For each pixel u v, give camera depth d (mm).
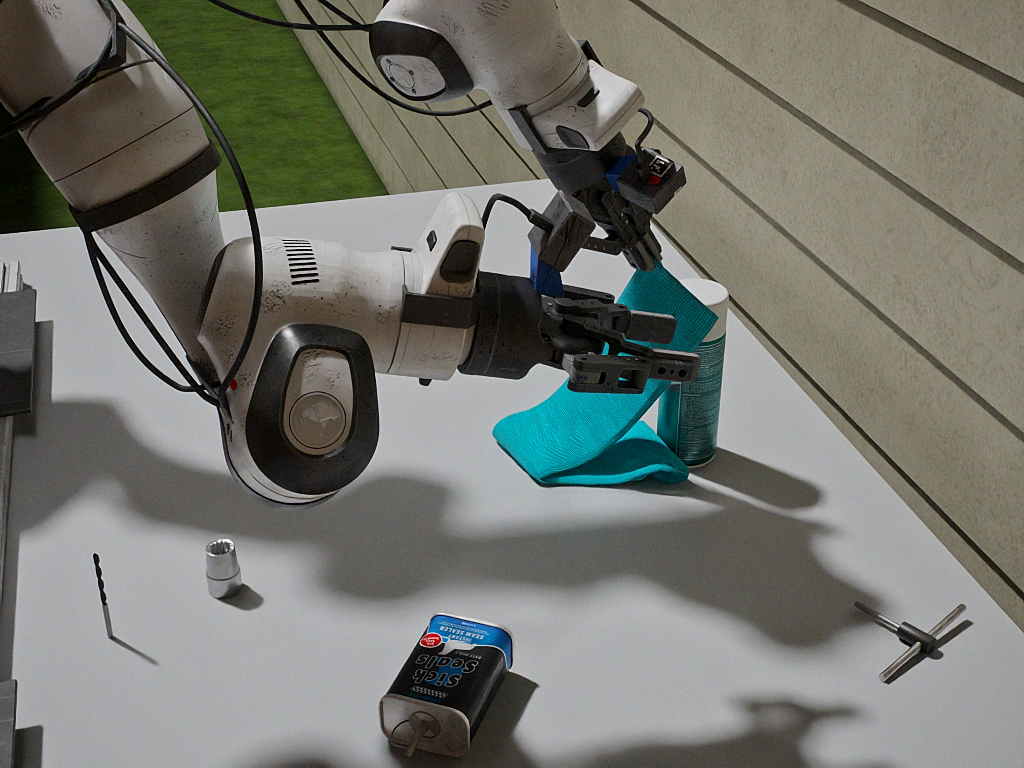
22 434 1476
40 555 1293
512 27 1110
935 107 1368
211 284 925
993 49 1262
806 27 1592
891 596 1239
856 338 1584
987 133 1294
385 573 1268
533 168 2700
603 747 1079
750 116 1764
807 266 1676
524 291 983
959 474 1418
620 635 1193
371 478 1402
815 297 1665
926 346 1438
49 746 1082
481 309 967
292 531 1324
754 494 1377
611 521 1337
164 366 1602
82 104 897
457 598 1237
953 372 1397
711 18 1827
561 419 1418
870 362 1560
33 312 1641
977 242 1337
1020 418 1302
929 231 1411
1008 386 1314
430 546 1303
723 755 1072
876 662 1164
